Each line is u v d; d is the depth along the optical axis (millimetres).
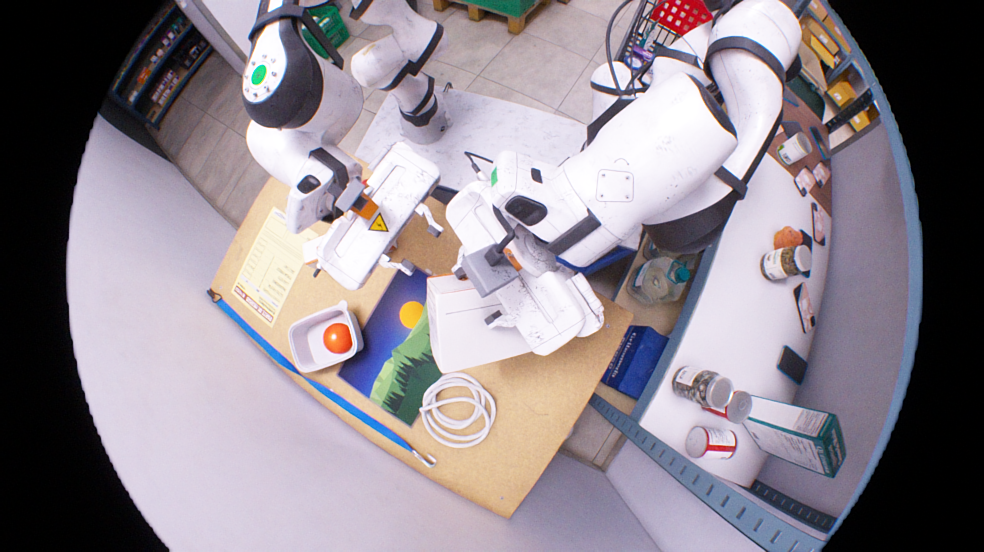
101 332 232
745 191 257
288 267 722
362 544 343
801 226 665
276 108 233
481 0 1682
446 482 633
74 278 175
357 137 1735
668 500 844
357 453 577
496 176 226
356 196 294
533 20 1905
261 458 378
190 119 1858
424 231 734
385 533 395
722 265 648
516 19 1731
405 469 625
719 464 565
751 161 251
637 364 864
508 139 937
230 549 179
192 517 173
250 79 211
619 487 1159
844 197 640
